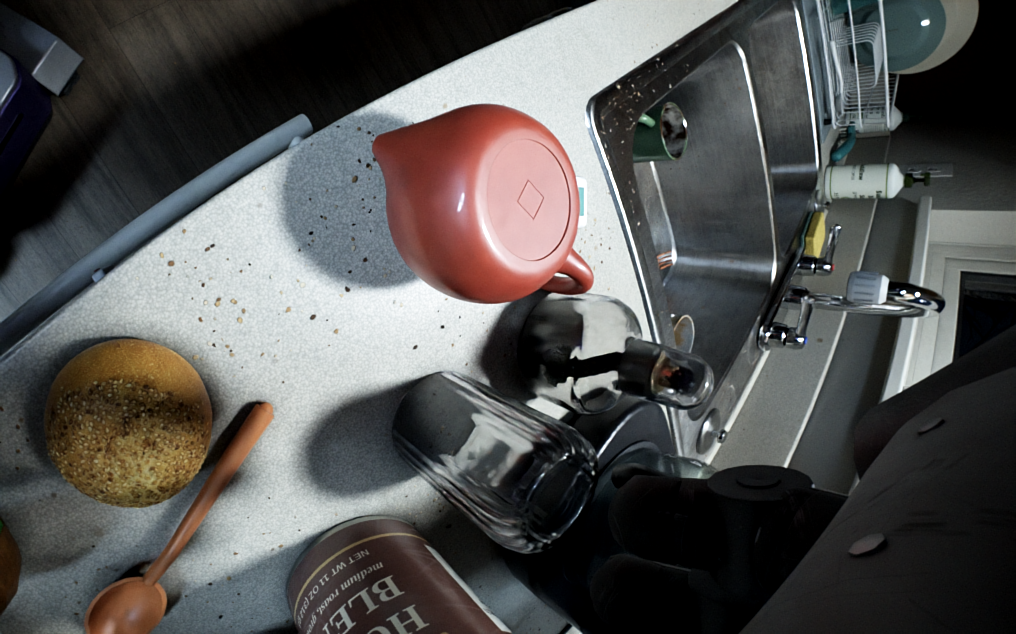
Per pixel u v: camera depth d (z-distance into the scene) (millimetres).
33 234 766
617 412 295
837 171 702
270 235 189
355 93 1106
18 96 543
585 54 276
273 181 186
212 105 927
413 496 252
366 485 234
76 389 131
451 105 226
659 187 652
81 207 813
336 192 202
